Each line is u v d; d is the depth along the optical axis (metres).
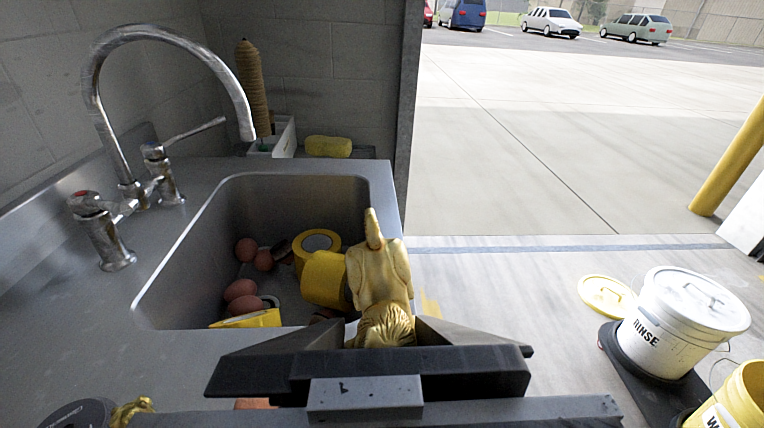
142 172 0.810
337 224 0.965
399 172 1.508
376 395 0.063
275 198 0.900
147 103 0.862
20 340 0.424
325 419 0.062
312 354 0.071
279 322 0.633
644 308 1.190
